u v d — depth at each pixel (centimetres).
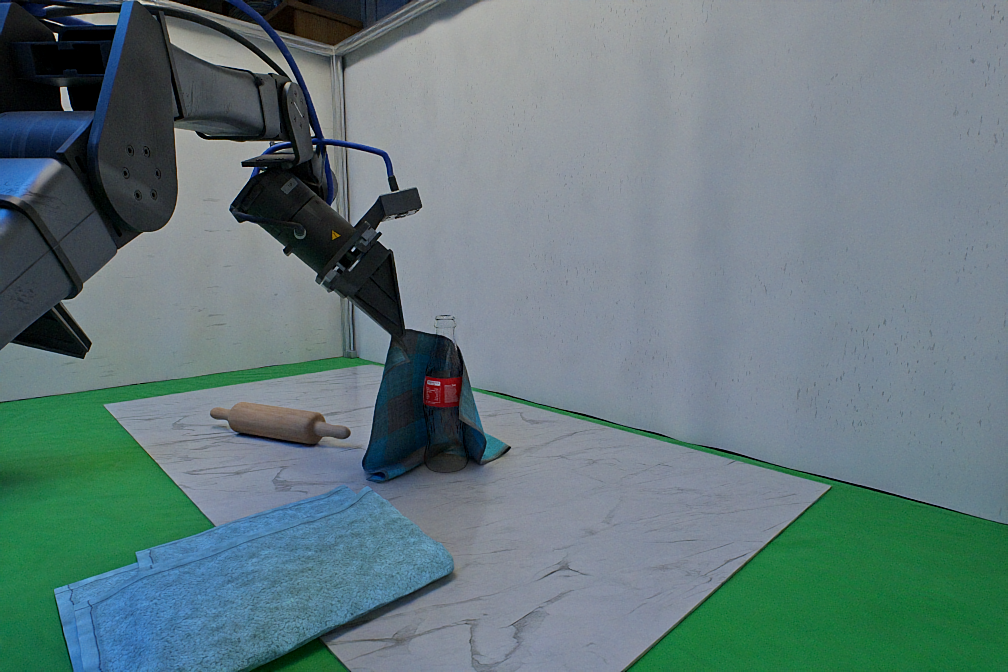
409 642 35.2
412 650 34.5
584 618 37.5
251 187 52.7
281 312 125.6
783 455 65.0
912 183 54.0
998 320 50.2
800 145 60.7
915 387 55.4
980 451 52.0
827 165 59.1
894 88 54.4
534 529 49.8
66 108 96.3
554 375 90.1
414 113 110.1
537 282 90.7
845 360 59.7
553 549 46.4
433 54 103.8
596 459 66.8
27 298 24.5
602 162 79.8
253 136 47.5
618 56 76.1
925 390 54.8
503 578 42.2
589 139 81.1
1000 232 49.5
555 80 84.1
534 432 77.1
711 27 66.2
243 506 54.4
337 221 56.6
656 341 76.3
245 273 119.5
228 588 38.7
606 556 45.3
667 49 71.1
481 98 95.9
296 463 65.7
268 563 41.4
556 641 35.3
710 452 69.9
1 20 30.2
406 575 40.0
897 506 54.8
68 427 80.5
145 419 83.4
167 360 111.0
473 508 53.9
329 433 70.3
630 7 73.9
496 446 68.6
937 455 54.6
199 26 109.1
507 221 94.7
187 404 91.8
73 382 100.8
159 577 40.0
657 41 71.8
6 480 61.5
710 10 66.1
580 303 85.4
